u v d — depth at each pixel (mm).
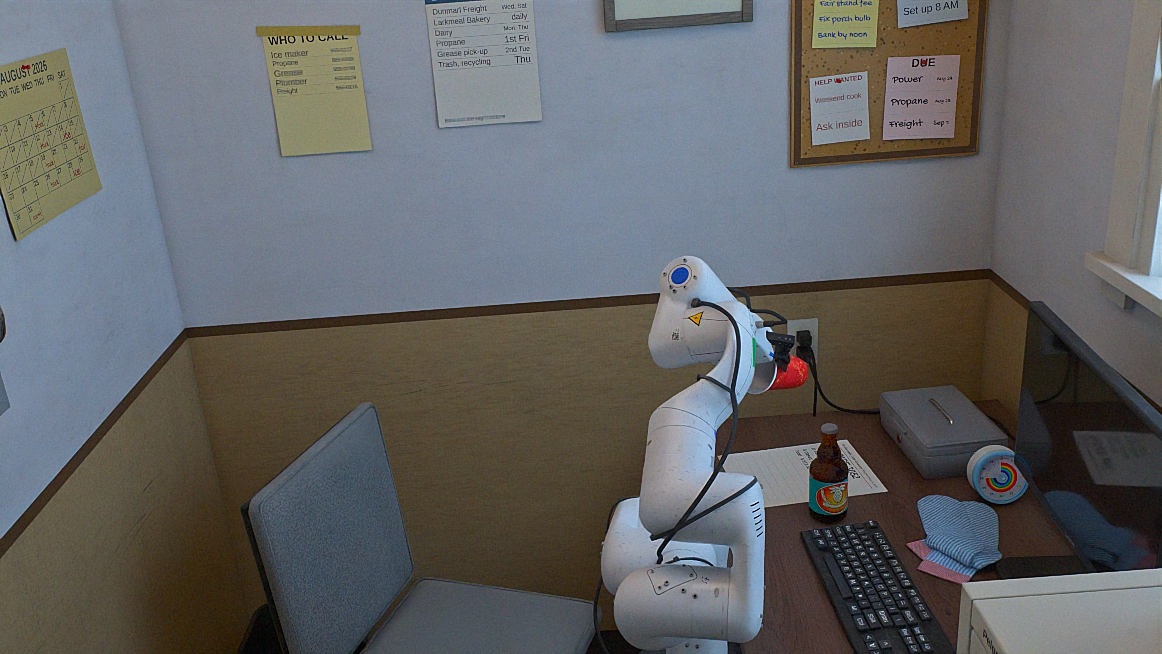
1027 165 2127
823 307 2382
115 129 2078
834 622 1667
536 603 2215
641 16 2128
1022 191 2159
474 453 2498
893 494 2005
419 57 2162
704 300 1420
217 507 2487
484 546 2593
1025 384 1792
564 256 2325
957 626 1637
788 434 2256
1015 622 755
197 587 2326
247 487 2518
